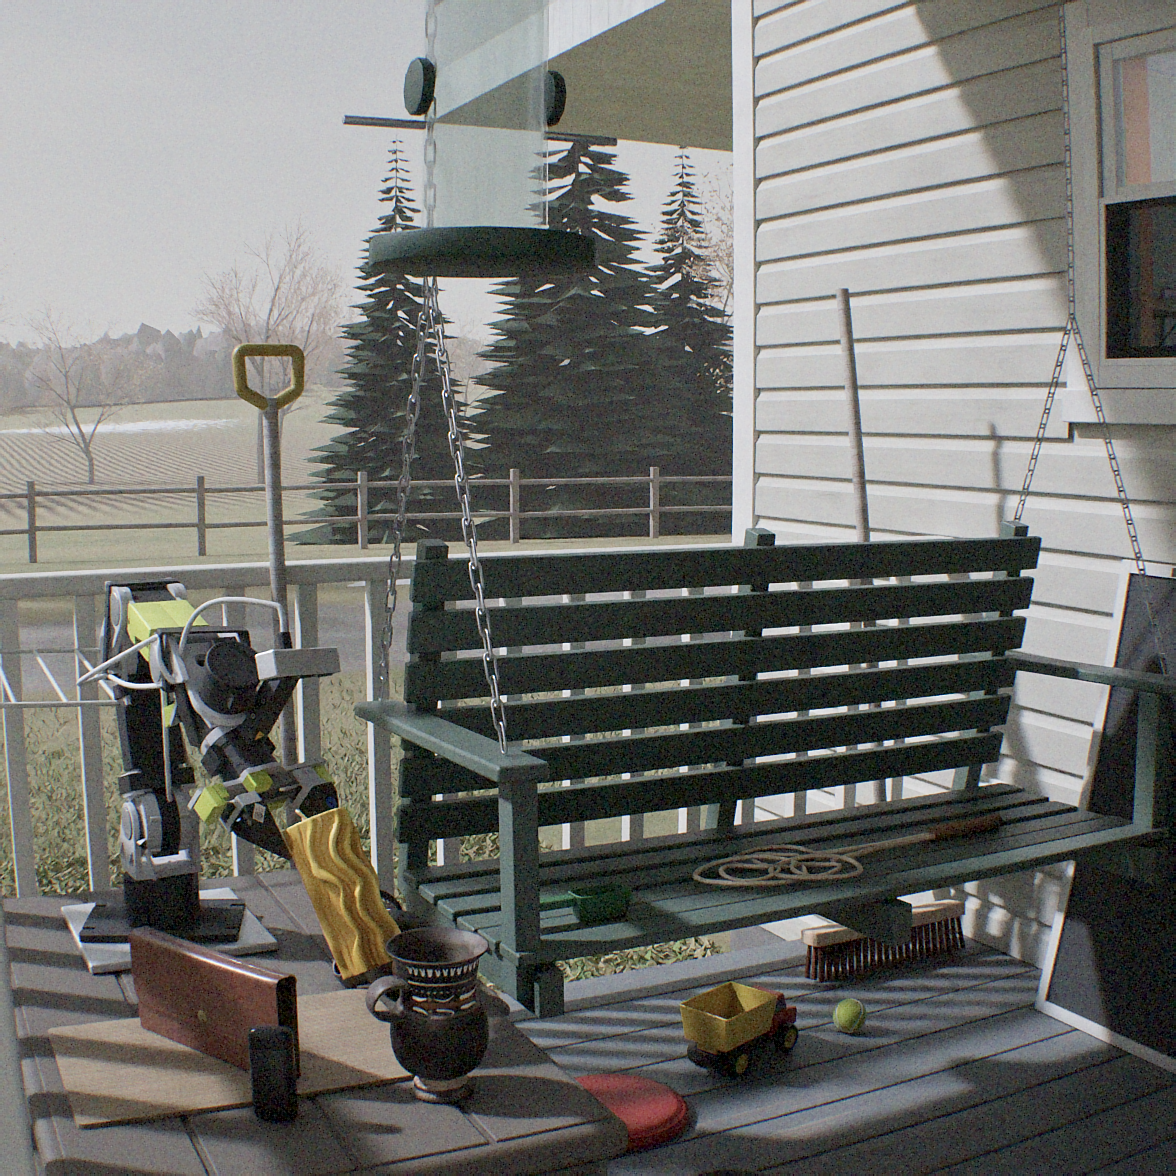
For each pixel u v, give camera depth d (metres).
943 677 2.568
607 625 2.222
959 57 3.001
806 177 3.565
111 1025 1.333
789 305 3.686
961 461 3.113
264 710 1.354
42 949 1.540
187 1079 1.224
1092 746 2.690
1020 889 2.996
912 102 3.173
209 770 1.365
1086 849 2.221
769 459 3.796
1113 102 2.594
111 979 1.463
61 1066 1.234
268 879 1.825
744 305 3.844
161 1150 1.098
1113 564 2.731
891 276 3.286
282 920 1.670
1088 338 2.706
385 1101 1.207
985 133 2.965
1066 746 2.860
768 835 2.373
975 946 3.088
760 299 3.786
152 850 1.554
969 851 2.241
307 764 1.414
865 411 3.413
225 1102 1.183
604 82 5.205
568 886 2.113
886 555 2.418
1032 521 2.922
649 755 2.336
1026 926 2.988
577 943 1.836
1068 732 2.856
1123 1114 2.246
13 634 2.316
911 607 2.480
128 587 1.567
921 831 2.381
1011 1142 2.180
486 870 2.179
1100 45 2.605
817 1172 2.116
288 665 1.315
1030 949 2.969
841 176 3.428
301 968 1.518
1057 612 2.881
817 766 2.502
